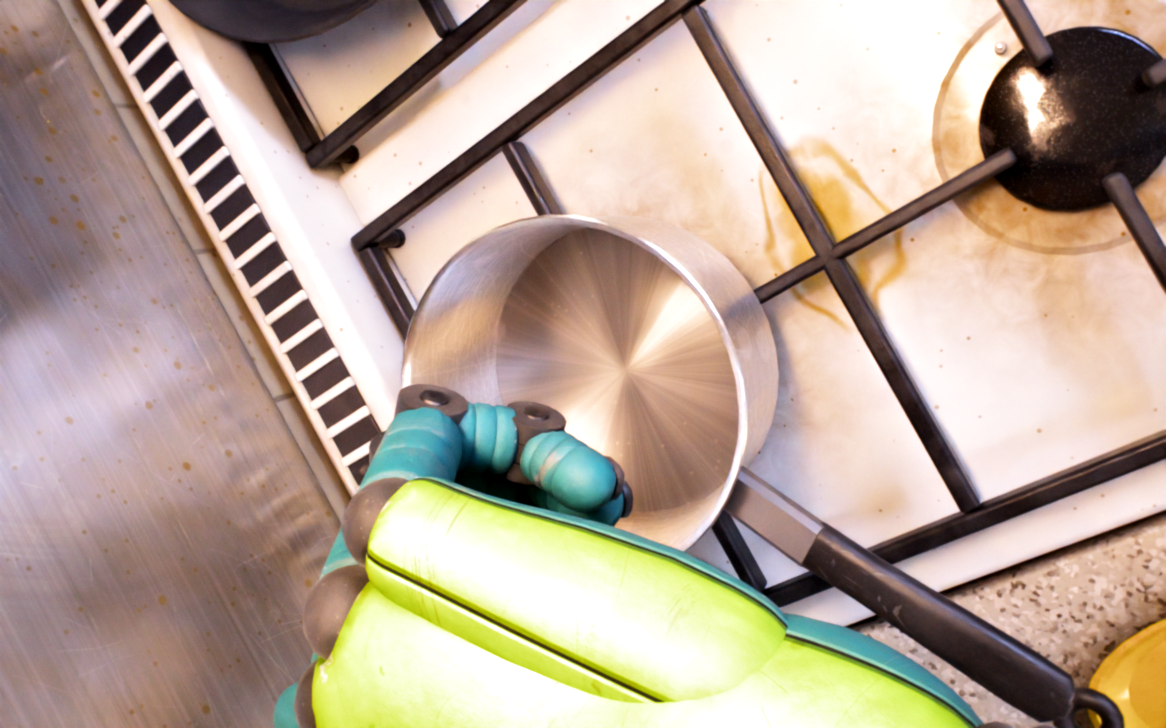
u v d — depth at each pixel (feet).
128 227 1.906
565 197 1.966
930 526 1.677
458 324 1.765
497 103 1.934
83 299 1.742
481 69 1.935
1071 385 1.657
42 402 1.585
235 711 1.609
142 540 1.616
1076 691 1.268
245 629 1.697
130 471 1.658
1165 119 1.477
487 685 0.456
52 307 1.683
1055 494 1.573
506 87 1.920
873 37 1.676
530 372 1.902
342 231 2.052
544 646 0.440
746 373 1.471
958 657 1.328
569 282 1.830
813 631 0.433
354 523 0.489
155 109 1.999
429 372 1.722
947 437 1.756
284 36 1.805
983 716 1.793
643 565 0.443
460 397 0.623
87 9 2.035
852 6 1.680
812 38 1.716
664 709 0.419
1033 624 1.724
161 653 1.550
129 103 2.087
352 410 1.945
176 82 1.963
